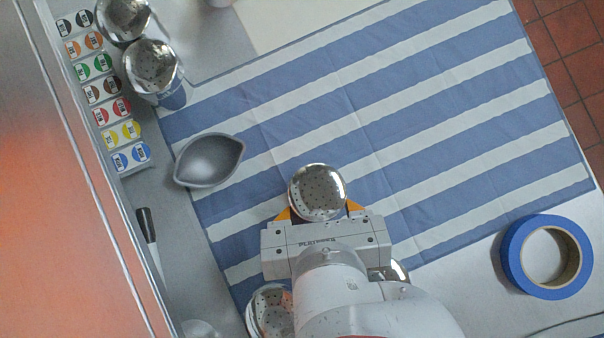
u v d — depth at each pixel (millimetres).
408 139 636
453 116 639
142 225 610
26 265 441
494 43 646
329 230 503
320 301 403
